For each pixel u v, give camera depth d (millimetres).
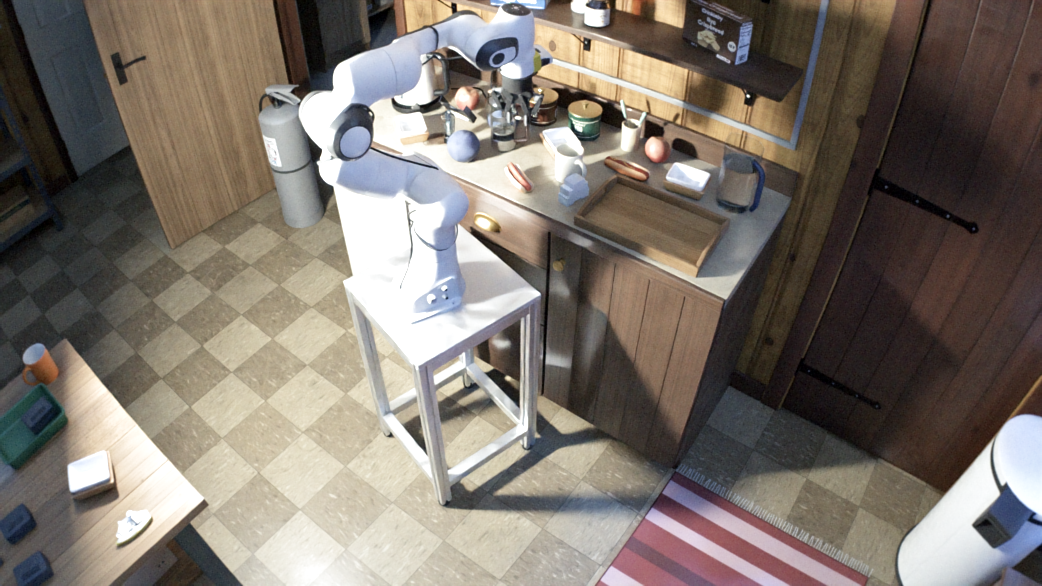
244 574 2038
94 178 3777
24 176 3445
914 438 2045
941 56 1351
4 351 2766
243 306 2924
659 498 2191
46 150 3525
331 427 2459
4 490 1425
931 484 2088
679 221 1799
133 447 1533
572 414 2464
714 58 1665
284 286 3004
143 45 2581
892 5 1365
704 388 1945
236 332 2814
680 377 1879
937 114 1443
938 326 1768
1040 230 1383
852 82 1562
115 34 2455
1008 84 1260
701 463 2282
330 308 2895
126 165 3849
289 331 2808
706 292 1618
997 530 1404
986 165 1414
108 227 3403
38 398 1626
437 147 2109
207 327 2840
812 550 1993
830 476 2192
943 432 1943
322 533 2151
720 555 2021
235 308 2917
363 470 2326
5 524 1316
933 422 1954
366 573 2047
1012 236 1454
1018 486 1352
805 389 2283
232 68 2981
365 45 4733
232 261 3143
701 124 1967
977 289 1611
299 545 2118
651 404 2036
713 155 1979
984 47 1257
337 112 1318
